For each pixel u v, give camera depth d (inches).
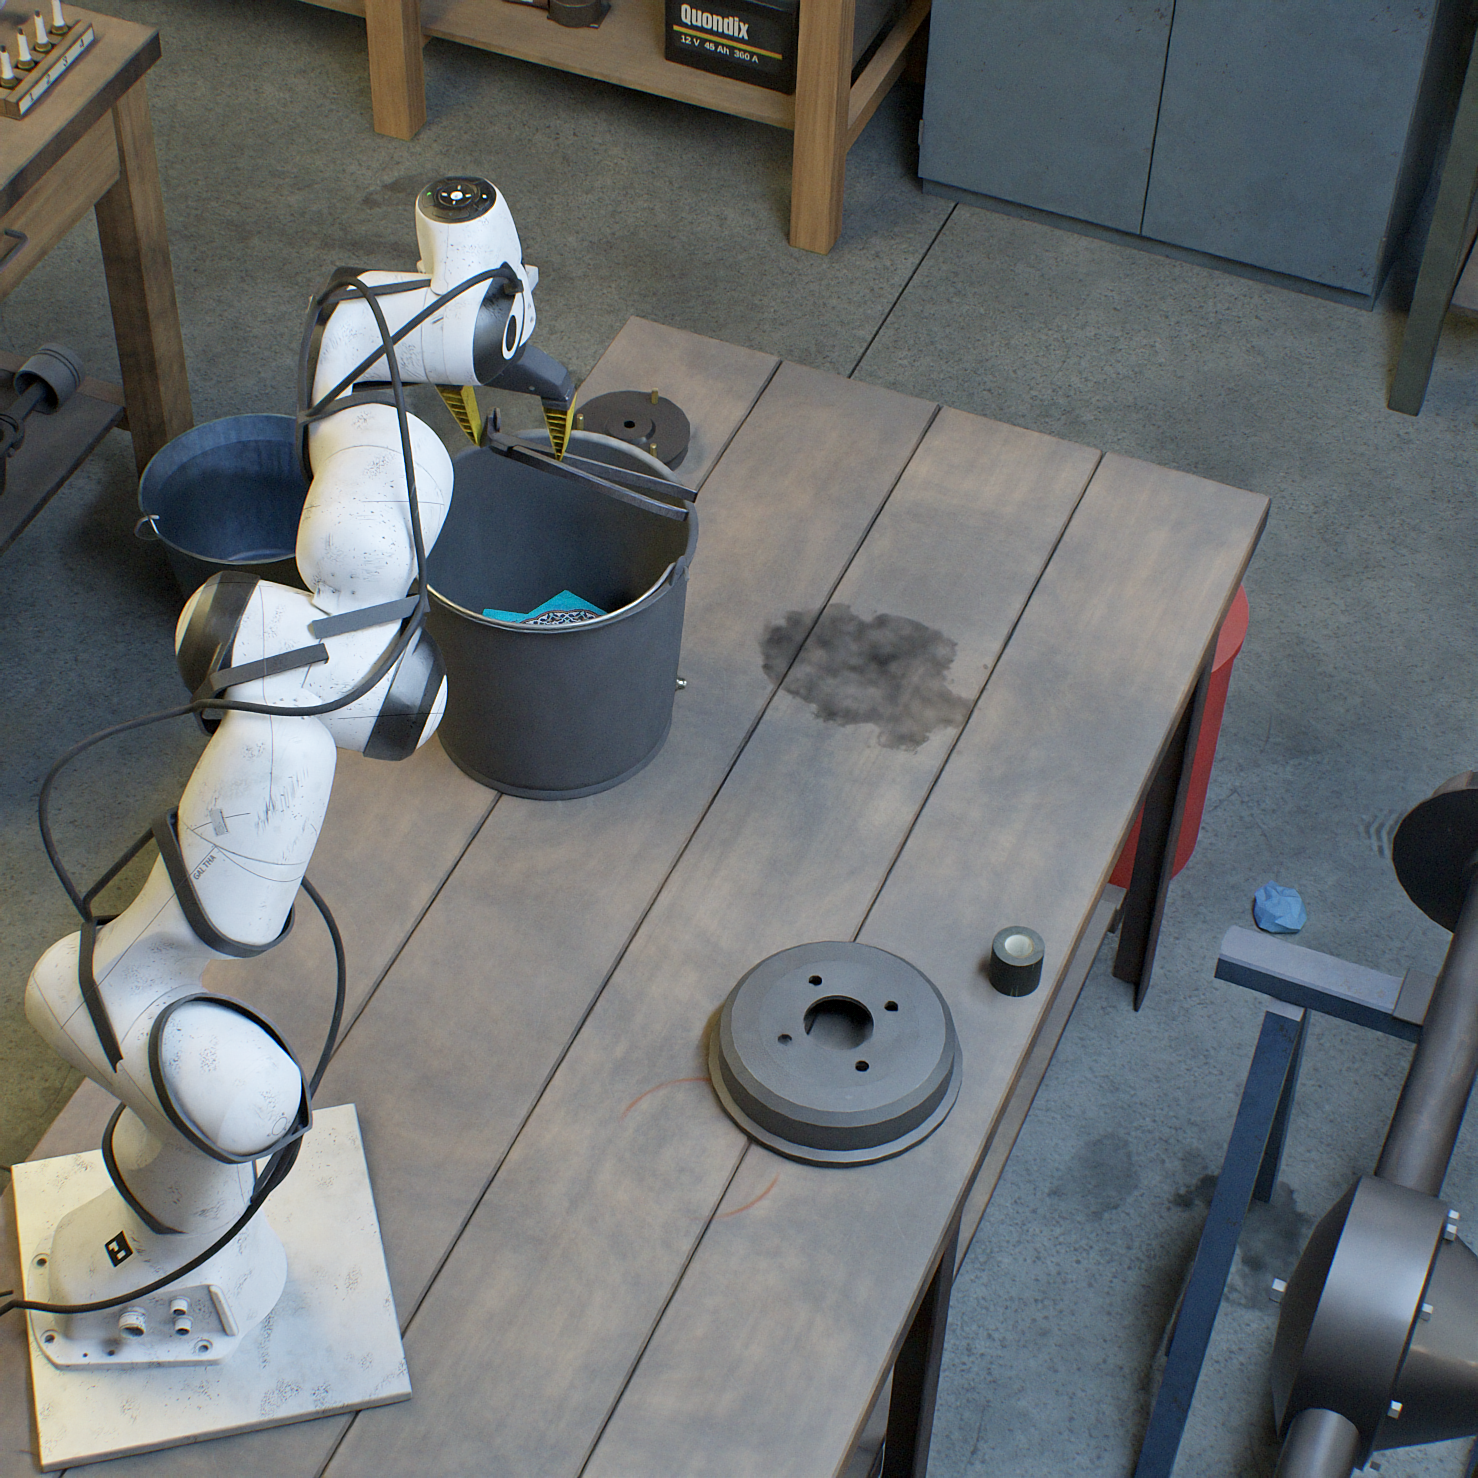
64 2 219.80
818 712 124.45
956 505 133.50
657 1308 104.47
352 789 121.02
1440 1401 105.73
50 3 160.91
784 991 111.00
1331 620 177.48
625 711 117.95
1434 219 179.95
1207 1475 138.24
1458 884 126.14
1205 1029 156.17
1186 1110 152.55
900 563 130.83
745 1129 109.28
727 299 197.31
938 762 122.68
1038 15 190.48
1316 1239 108.24
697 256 200.42
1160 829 149.41
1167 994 157.73
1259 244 195.57
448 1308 104.30
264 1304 103.00
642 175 206.54
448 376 103.29
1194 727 141.50
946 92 197.29
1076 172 197.48
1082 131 195.11
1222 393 191.67
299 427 97.49
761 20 196.47
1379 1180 109.70
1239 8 184.40
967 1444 139.10
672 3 198.70
